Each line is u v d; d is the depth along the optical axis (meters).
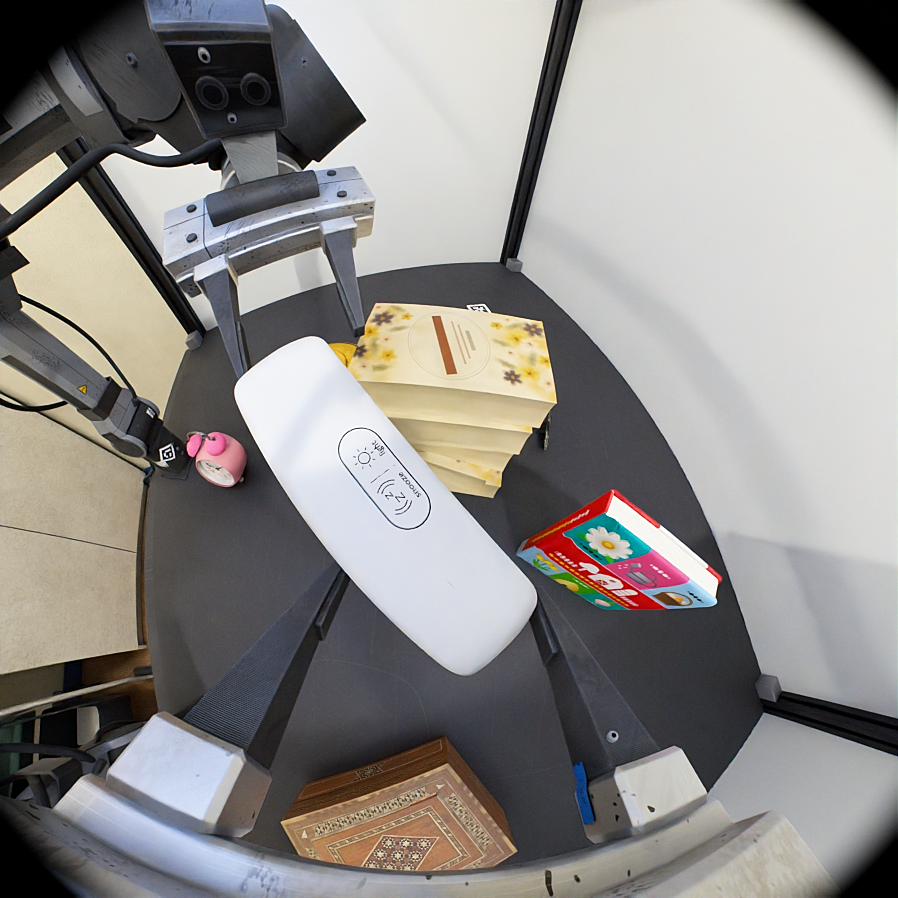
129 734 0.085
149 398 0.677
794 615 0.214
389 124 0.287
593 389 0.512
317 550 0.329
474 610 0.067
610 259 0.429
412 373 0.212
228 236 0.076
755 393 0.260
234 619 0.262
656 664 0.284
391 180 0.412
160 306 0.463
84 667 0.454
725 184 0.160
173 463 0.312
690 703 0.245
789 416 0.213
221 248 0.079
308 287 0.595
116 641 0.481
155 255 0.275
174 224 0.063
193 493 0.329
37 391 0.331
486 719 0.249
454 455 0.315
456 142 0.359
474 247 0.676
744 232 0.175
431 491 0.075
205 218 0.070
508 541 0.363
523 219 0.581
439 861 0.107
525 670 0.285
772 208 0.130
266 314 0.546
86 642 0.371
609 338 0.541
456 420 0.245
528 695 0.268
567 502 0.397
